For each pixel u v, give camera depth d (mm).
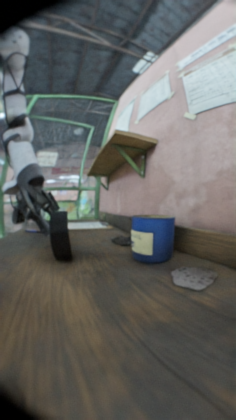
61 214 178
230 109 163
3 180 402
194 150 272
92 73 1441
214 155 231
